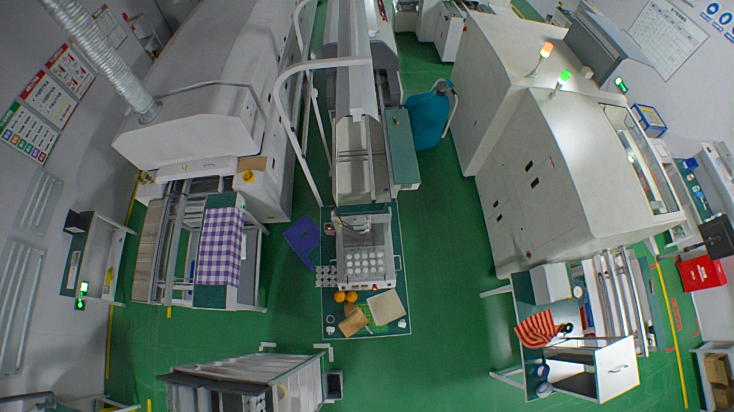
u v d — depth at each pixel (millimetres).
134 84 1311
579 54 1841
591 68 1742
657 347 1327
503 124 2097
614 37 1486
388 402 2067
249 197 2156
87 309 1978
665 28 2211
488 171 2557
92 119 2200
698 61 1887
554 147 1500
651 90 2776
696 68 1941
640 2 2459
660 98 2642
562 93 1681
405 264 2623
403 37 4260
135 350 2129
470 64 2314
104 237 2419
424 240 2724
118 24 2320
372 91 981
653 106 2807
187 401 834
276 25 2296
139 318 2292
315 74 3815
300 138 3282
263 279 2552
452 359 2225
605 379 992
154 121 1557
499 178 2335
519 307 1721
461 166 2927
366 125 2238
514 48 1847
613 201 1294
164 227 1867
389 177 2023
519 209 2018
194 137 1750
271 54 2208
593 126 1550
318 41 4230
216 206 1928
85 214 2020
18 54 1160
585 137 1500
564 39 1978
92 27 873
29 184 1424
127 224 2785
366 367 2211
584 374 1376
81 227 1954
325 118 3416
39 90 1438
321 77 3780
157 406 1890
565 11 3886
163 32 3948
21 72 1223
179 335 2257
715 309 1862
